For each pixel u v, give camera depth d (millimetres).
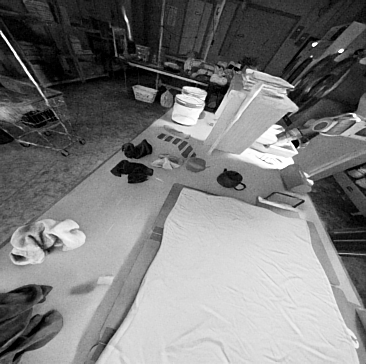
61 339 207
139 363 200
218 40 4282
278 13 3568
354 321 287
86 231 314
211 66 2326
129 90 3383
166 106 3047
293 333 255
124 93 3180
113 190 403
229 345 229
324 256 377
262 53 4279
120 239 316
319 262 362
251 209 441
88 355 197
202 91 853
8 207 1059
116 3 3375
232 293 279
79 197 368
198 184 485
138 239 324
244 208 438
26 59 2118
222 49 4432
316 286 319
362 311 293
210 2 3692
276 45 4060
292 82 3063
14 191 1152
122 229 332
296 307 284
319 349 247
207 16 3923
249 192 506
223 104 921
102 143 1798
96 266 275
